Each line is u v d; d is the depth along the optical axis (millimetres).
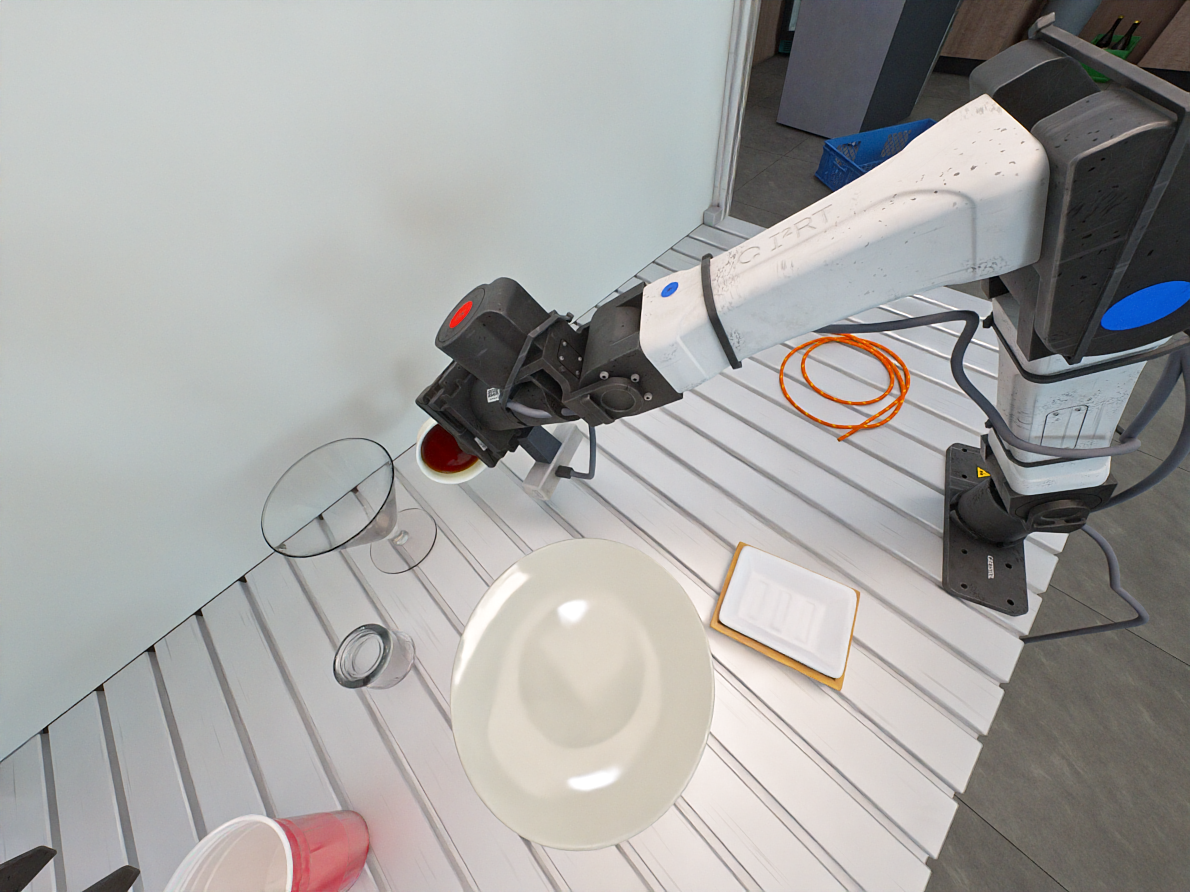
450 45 382
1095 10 2439
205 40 281
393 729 409
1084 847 786
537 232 567
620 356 249
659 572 446
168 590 464
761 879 324
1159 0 2417
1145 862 767
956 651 400
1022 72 162
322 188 370
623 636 427
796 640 394
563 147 525
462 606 470
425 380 564
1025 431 286
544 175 527
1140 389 1319
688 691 387
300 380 445
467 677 412
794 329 229
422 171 422
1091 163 133
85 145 269
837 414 558
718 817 347
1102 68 144
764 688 394
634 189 659
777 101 2907
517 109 458
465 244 499
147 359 347
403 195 421
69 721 447
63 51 246
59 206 274
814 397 578
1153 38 2507
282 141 335
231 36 288
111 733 444
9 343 290
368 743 405
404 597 483
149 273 321
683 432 570
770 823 342
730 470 529
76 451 346
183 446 399
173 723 442
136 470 383
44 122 254
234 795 393
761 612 411
